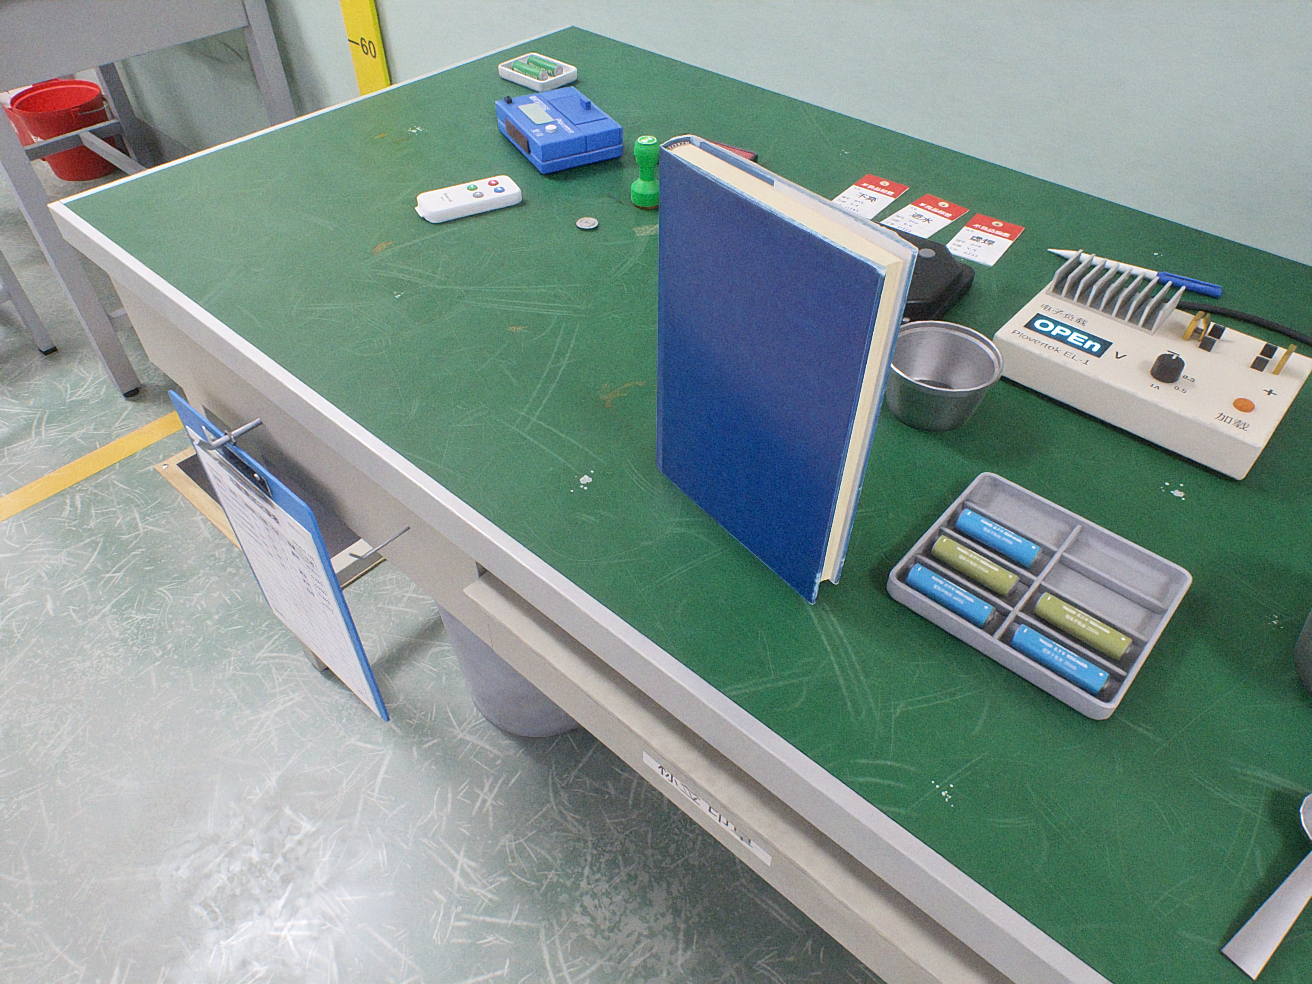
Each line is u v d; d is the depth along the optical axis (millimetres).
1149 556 521
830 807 435
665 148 445
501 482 583
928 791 433
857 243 386
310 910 1114
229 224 820
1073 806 428
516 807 1210
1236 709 466
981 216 834
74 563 1512
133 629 1416
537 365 672
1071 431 621
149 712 1311
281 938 1091
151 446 1720
